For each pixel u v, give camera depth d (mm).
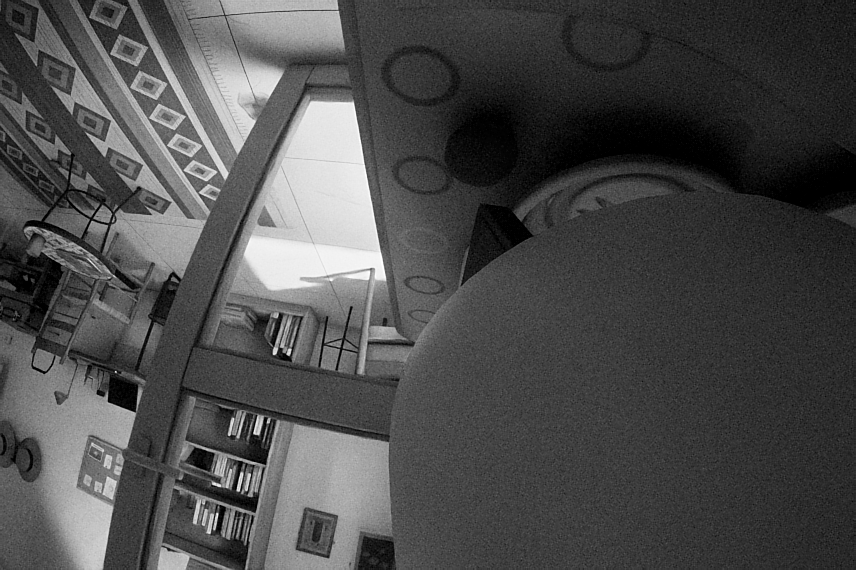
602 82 118
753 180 135
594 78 118
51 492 2493
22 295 2728
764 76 96
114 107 1317
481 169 131
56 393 2502
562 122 137
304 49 1068
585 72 117
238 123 1367
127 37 1023
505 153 129
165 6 930
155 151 1549
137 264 2752
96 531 2408
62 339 2461
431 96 137
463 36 114
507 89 129
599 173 122
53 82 1185
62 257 1662
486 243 60
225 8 949
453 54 121
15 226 2542
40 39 989
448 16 109
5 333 3053
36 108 1317
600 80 118
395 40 119
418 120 148
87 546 2349
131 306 3175
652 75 111
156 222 2124
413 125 151
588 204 159
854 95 87
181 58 1108
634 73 112
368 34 118
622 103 123
